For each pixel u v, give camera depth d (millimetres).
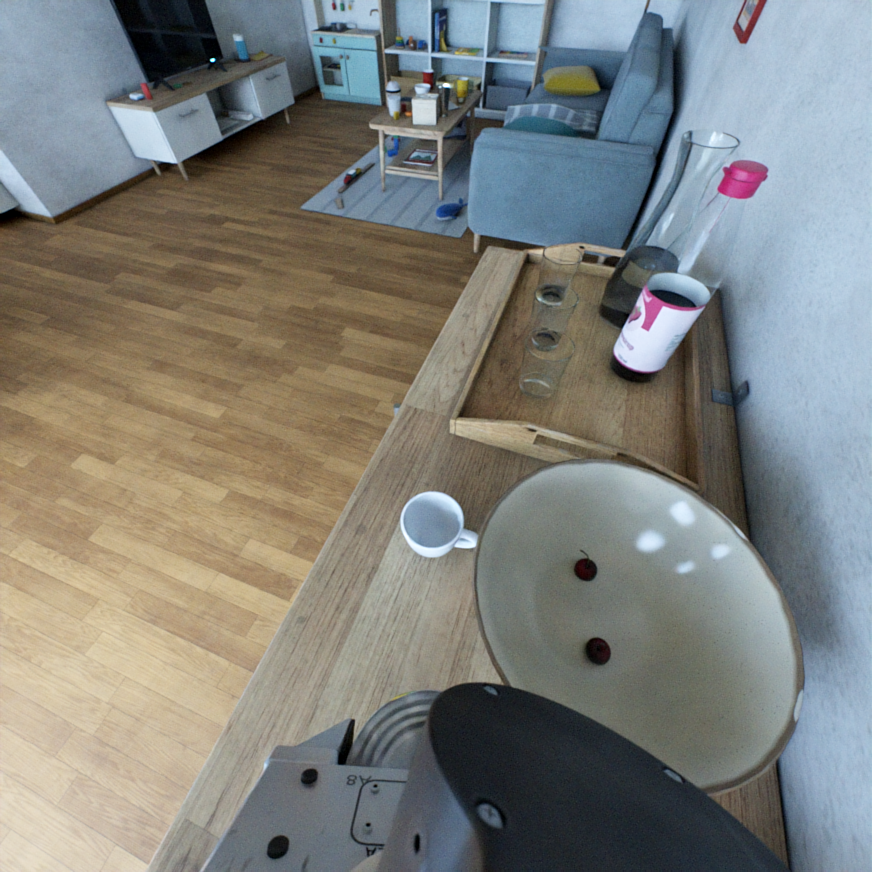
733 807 303
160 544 1270
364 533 436
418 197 2775
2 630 1119
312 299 2064
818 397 399
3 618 1138
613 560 407
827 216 473
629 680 345
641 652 359
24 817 889
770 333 519
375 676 355
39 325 1934
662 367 539
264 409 1612
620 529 400
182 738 974
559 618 377
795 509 385
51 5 2249
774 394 472
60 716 1000
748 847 58
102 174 2715
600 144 1729
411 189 2853
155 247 2377
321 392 1669
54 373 1735
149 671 1060
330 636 374
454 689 74
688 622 352
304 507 1349
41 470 1437
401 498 462
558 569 404
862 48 505
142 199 2767
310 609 389
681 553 370
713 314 671
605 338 623
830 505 346
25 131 2295
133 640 1104
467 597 395
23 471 1434
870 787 253
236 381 1707
